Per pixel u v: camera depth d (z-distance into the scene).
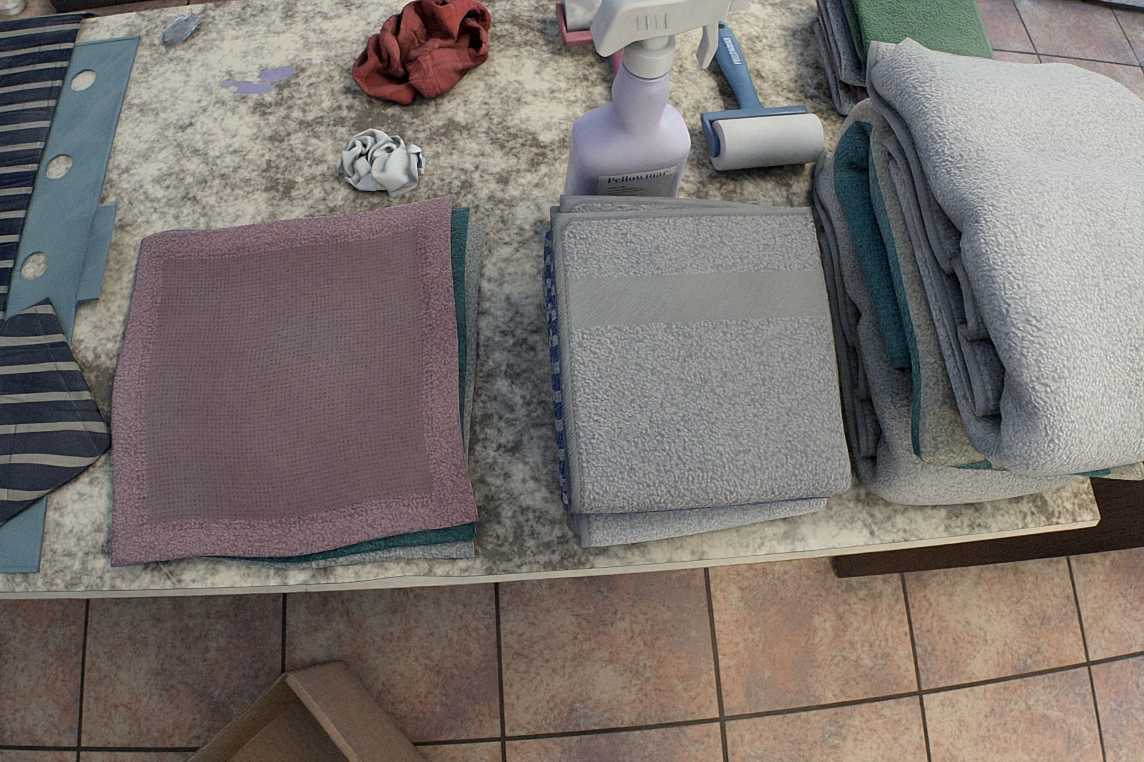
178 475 0.522
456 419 0.543
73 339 0.566
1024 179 0.385
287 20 0.686
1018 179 0.385
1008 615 1.396
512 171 0.638
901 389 0.508
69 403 0.539
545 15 0.702
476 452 0.555
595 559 0.534
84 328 0.570
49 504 0.522
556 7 0.672
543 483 0.550
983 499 0.536
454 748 1.269
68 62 0.653
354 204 0.619
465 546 0.526
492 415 0.565
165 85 0.654
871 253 0.511
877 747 1.304
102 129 0.630
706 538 0.544
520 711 1.296
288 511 0.518
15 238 0.586
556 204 0.629
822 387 0.458
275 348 0.558
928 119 0.418
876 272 0.504
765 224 0.491
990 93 0.424
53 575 0.505
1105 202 0.385
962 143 0.405
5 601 1.293
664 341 0.460
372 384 0.553
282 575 0.517
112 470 0.517
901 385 0.509
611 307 0.465
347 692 1.180
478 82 0.669
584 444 0.435
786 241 0.489
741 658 1.347
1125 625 1.399
